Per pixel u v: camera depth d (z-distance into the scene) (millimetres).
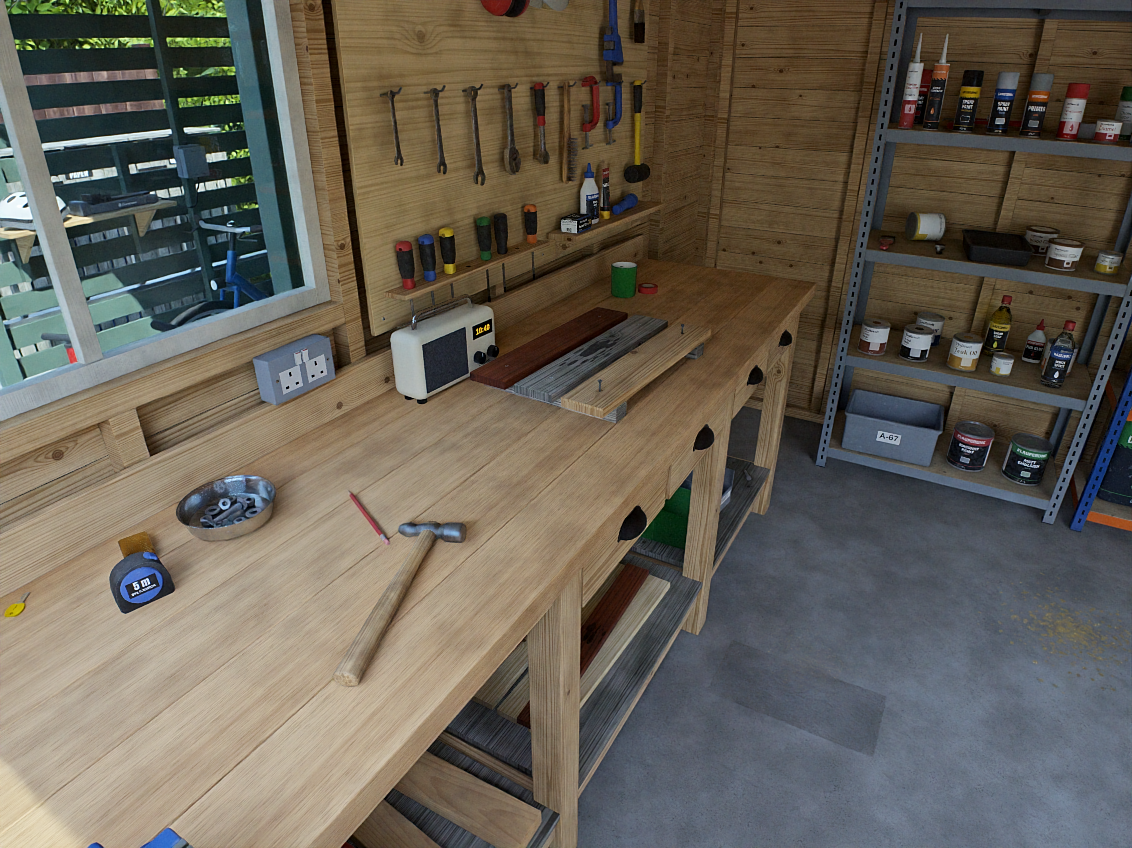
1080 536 2481
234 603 911
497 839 1277
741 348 1739
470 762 1462
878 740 1729
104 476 1072
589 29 1896
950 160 2640
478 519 1085
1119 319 2178
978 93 2214
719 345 1758
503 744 1503
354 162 1294
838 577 2306
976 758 1669
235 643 846
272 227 1493
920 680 1901
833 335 3125
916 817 1536
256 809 648
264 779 678
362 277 1466
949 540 2477
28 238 2620
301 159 1247
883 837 1497
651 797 1603
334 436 1332
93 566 976
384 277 1437
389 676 802
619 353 1583
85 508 990
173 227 3317
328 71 1211
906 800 1576
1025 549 2420
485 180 1655
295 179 1257
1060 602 2167
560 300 2101
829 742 1729
